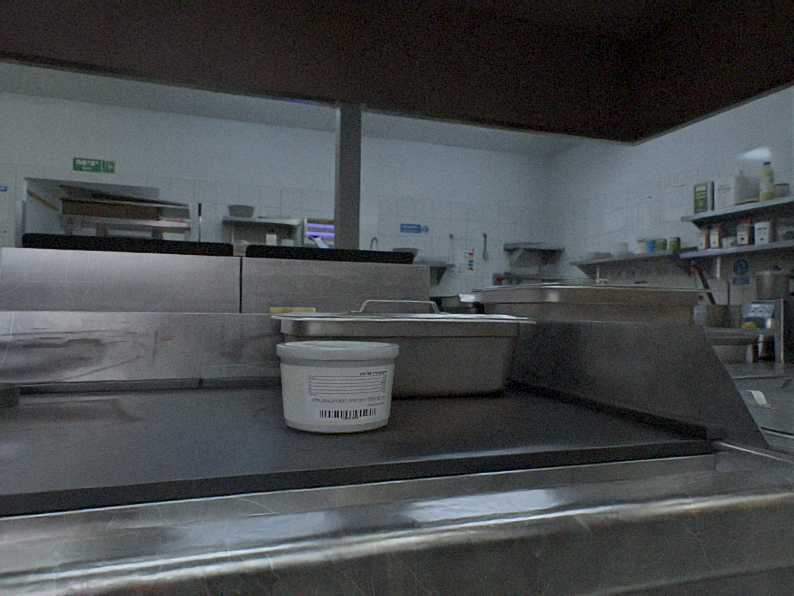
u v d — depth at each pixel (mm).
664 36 2980
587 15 2920
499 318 701
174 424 526
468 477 419
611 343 647
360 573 269
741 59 2548
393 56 2724
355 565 269
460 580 286
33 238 1039
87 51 2303
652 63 3055
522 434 503
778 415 579
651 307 899
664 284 4830
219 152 5327
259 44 2522
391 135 5751
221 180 5327
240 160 5387
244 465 391
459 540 288
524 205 6371
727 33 2620
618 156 5409
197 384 763
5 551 252
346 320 637
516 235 6330
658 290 897
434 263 5697
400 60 2735
